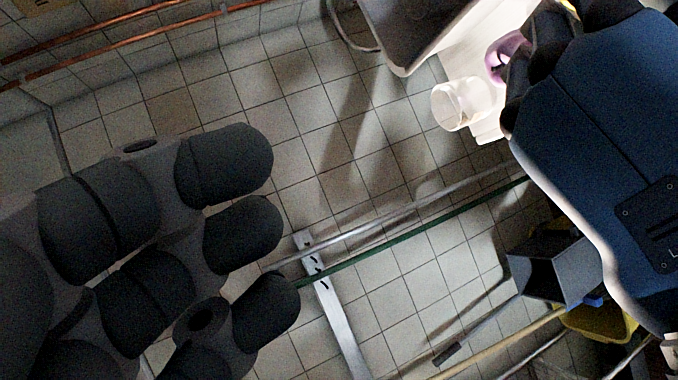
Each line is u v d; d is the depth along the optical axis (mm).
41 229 67
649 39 129
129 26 891
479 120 641
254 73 1243
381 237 1284
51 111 1084
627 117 143
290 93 1265
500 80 420
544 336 1402
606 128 150
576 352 1434
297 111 1264
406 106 1361
